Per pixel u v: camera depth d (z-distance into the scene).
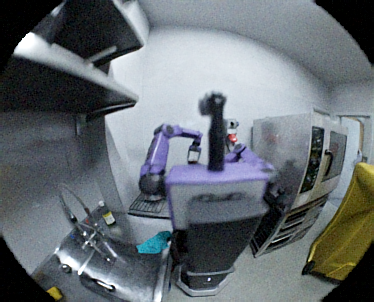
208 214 0.232
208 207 0.258
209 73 1.045
